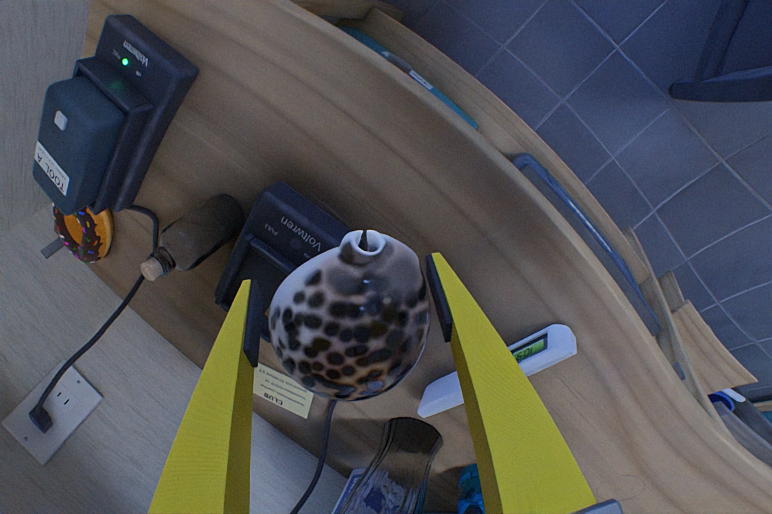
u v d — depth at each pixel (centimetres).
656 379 26.7
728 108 67.2
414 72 68.9
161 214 38.6
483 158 24.3
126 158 31.0
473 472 40.8
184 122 31.3
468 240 28.1
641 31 65.8
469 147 24.3
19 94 32.0
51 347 42.2
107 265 47.8
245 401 12.5
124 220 41.5
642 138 77.2
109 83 25.7
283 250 31.0
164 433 45.0
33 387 38.3
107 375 44.8
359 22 68.3
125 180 33.5
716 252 82.4
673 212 82.8
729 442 27.2
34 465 33.7
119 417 43.0
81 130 24.2
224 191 34.0
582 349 28.7
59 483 34.4
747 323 88.4
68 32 31.6
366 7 63.5
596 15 67.2
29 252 46.1
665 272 92.5
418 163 26.3
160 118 28.7
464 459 41.9
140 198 38.6
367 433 45.6
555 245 25.4
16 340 39.6
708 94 56.2
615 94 74.6
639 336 25.7
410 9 84.0
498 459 8.9
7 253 43.8
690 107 69.2
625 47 68.2
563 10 69.2
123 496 38.0
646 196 84.6
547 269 26.6
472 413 10.9
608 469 34.4
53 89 23.3
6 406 35.0
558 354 26.3
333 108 26.3
